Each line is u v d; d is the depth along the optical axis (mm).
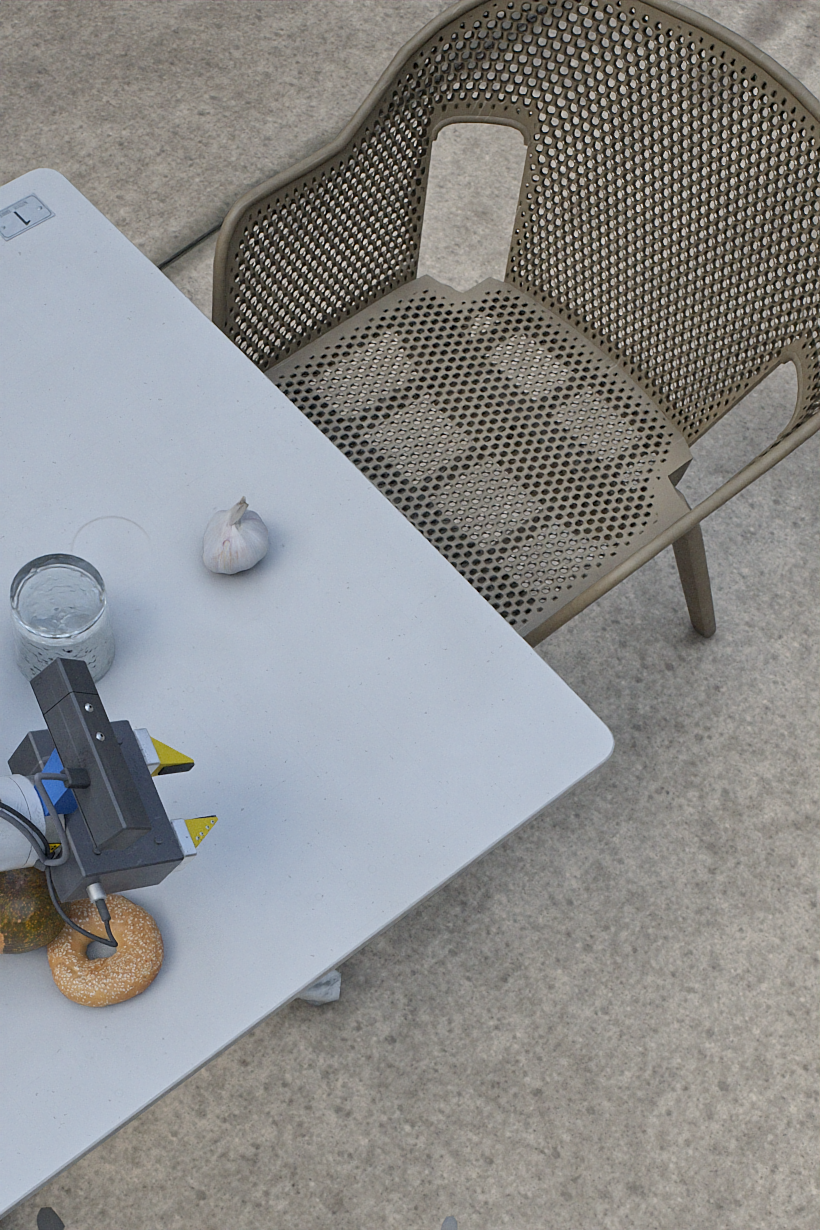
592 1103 1957
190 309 1415
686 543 1821
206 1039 1184
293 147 2461
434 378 1795
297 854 1239
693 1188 1928
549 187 1711
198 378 1389
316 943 1216
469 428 1747
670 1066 1979
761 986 2023
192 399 1381
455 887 2042
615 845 2077
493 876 2051
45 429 1361
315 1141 1919
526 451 1788
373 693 1292
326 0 2587
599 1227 1905
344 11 2580
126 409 1373
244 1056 1949
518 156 2487
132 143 2444
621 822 2089
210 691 1283
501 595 1680
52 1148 1149
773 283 1593
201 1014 1191
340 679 1294
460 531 1698
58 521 1329
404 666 1302
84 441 1359
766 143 1521
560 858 2066
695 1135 1951
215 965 1204
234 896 1224
